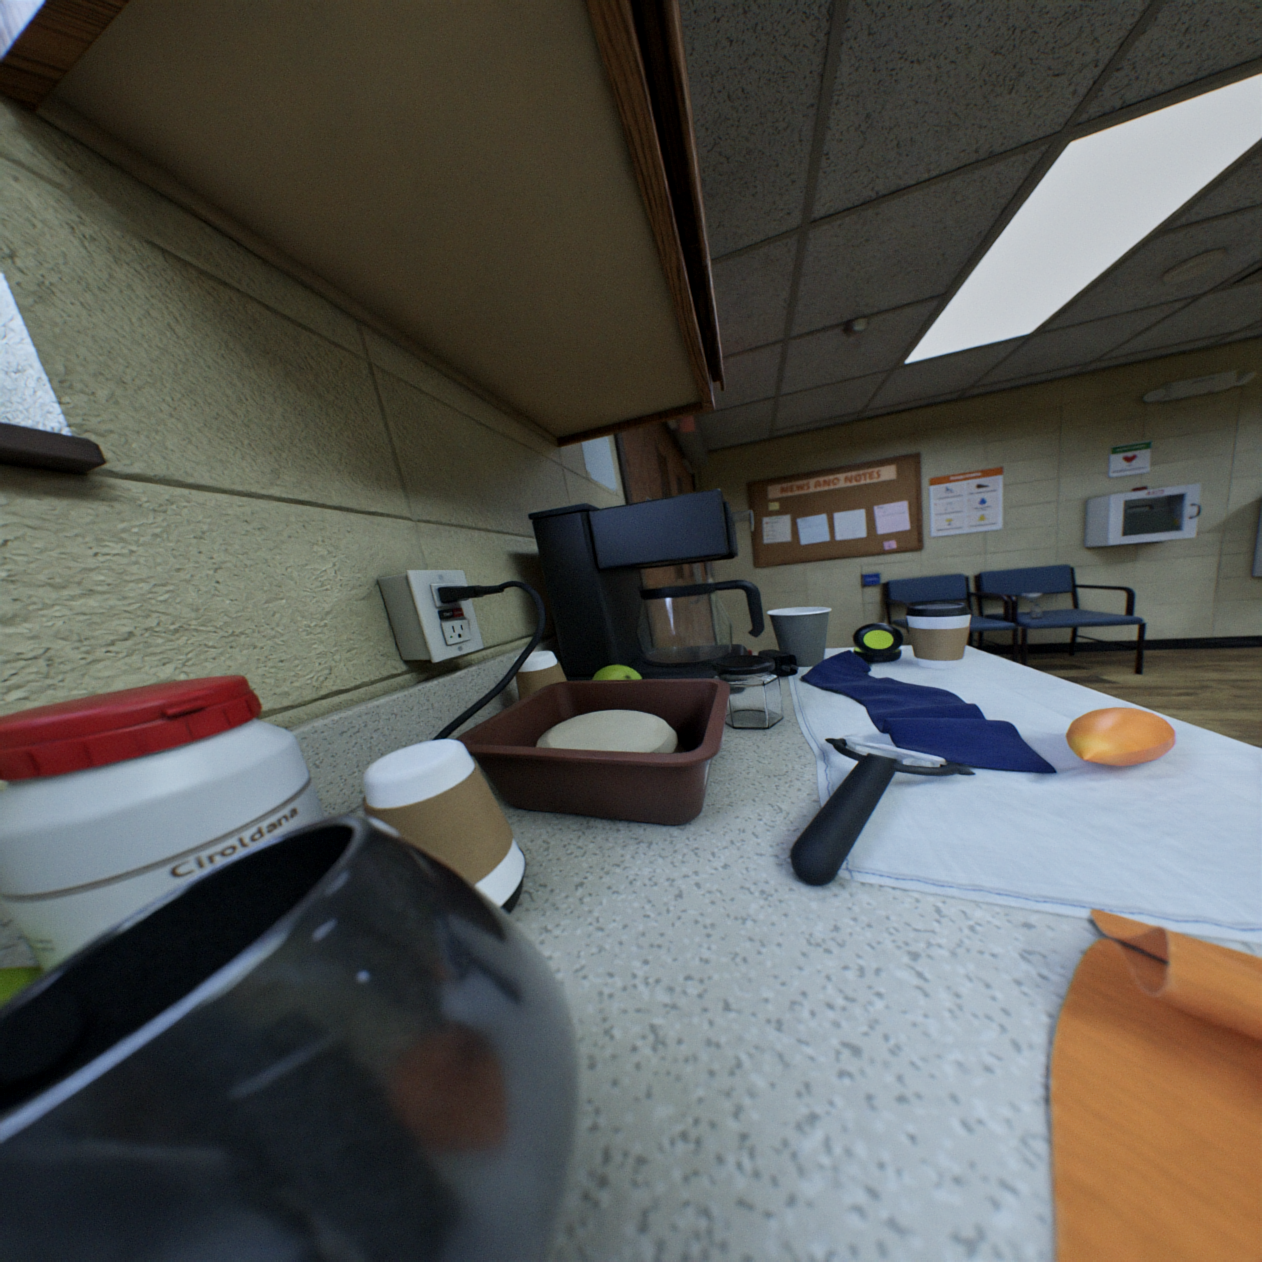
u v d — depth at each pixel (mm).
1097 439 2484
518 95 222
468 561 473
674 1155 102
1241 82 902
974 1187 92
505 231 304
